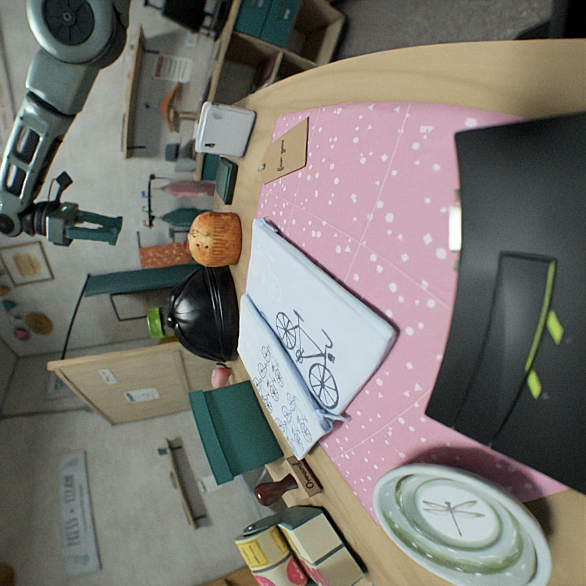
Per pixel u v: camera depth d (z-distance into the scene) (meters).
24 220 0.152
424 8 0.341
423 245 0.081
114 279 1.578
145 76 0.762
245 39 0.652
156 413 1.709
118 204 1.331
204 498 1.305
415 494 0.078
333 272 0.136
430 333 0.084
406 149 0.076
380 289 0.106
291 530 0.156
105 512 0.831
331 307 0.124
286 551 0.168
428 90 0.055
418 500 0.076
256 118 0.205
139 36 0.461
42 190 0.815
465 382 0.050
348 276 0.125
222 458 0.232
